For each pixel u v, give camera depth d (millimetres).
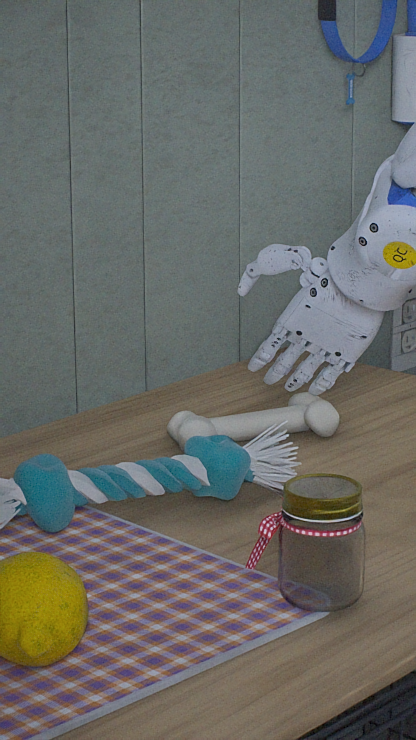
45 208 1663
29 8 1598
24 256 1655
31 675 1136
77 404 1750
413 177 1304
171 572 1305
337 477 1249
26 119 1623
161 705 1102
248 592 1267
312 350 1517
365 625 1219
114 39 1688
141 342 1801
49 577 1128
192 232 1828
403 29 2038
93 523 1405
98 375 1763
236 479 1432
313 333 1494
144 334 1803
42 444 1615
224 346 1903
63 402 1732
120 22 1690
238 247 1889
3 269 1638
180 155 1791
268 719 1083
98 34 1671
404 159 1321
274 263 1485
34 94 1624
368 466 1549
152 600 1254
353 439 1624
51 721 1073
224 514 1434
